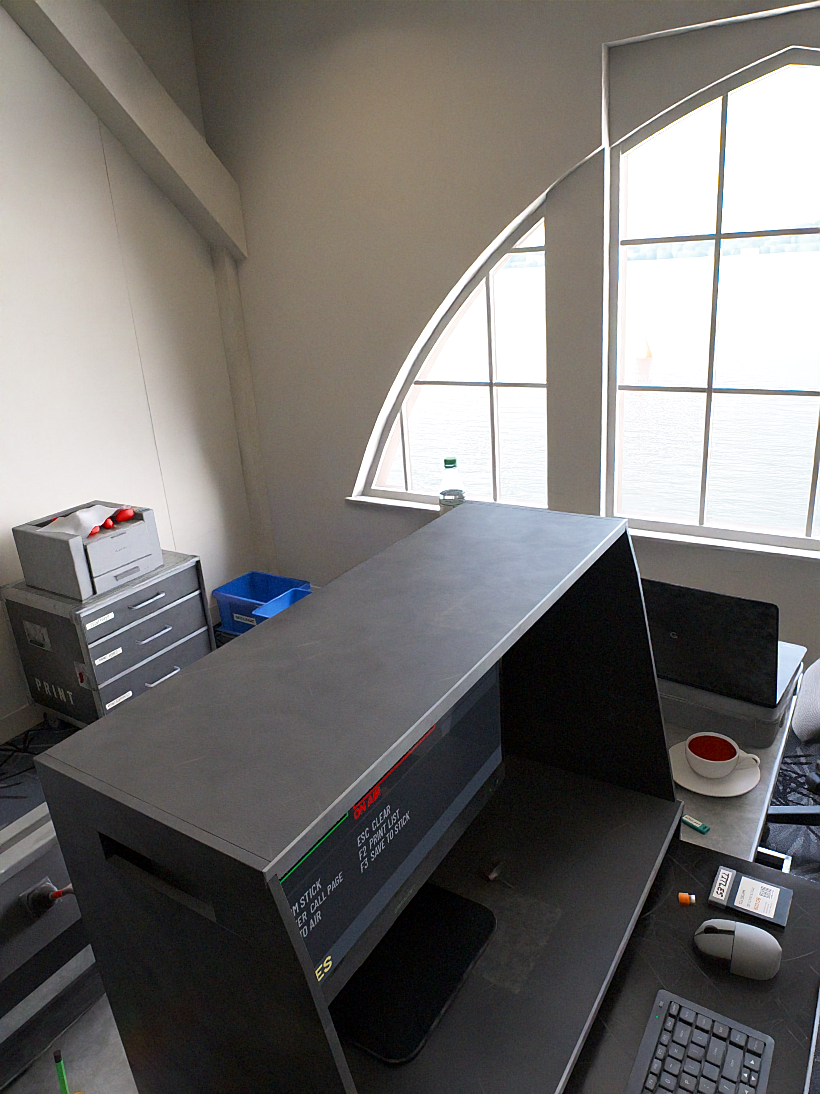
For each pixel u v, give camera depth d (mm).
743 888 1039
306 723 626
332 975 755
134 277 3167
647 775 1159
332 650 745
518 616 788
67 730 2982
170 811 532
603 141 2516
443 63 2700
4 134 2627
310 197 3188
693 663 1386
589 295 2731
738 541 2791
